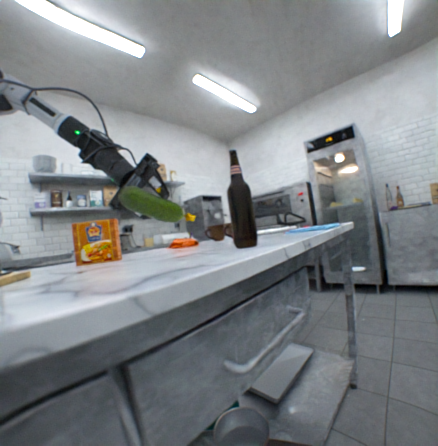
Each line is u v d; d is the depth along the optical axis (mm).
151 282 215
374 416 702
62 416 129
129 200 353
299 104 3098
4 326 109
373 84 2305
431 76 1854
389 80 2162
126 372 184
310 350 984
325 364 884
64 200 2053
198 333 239
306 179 3145
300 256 476
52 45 1455
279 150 3444
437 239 1549
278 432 580
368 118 2417
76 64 1727
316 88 2708
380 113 2303
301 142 3146
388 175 2328
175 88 2423
